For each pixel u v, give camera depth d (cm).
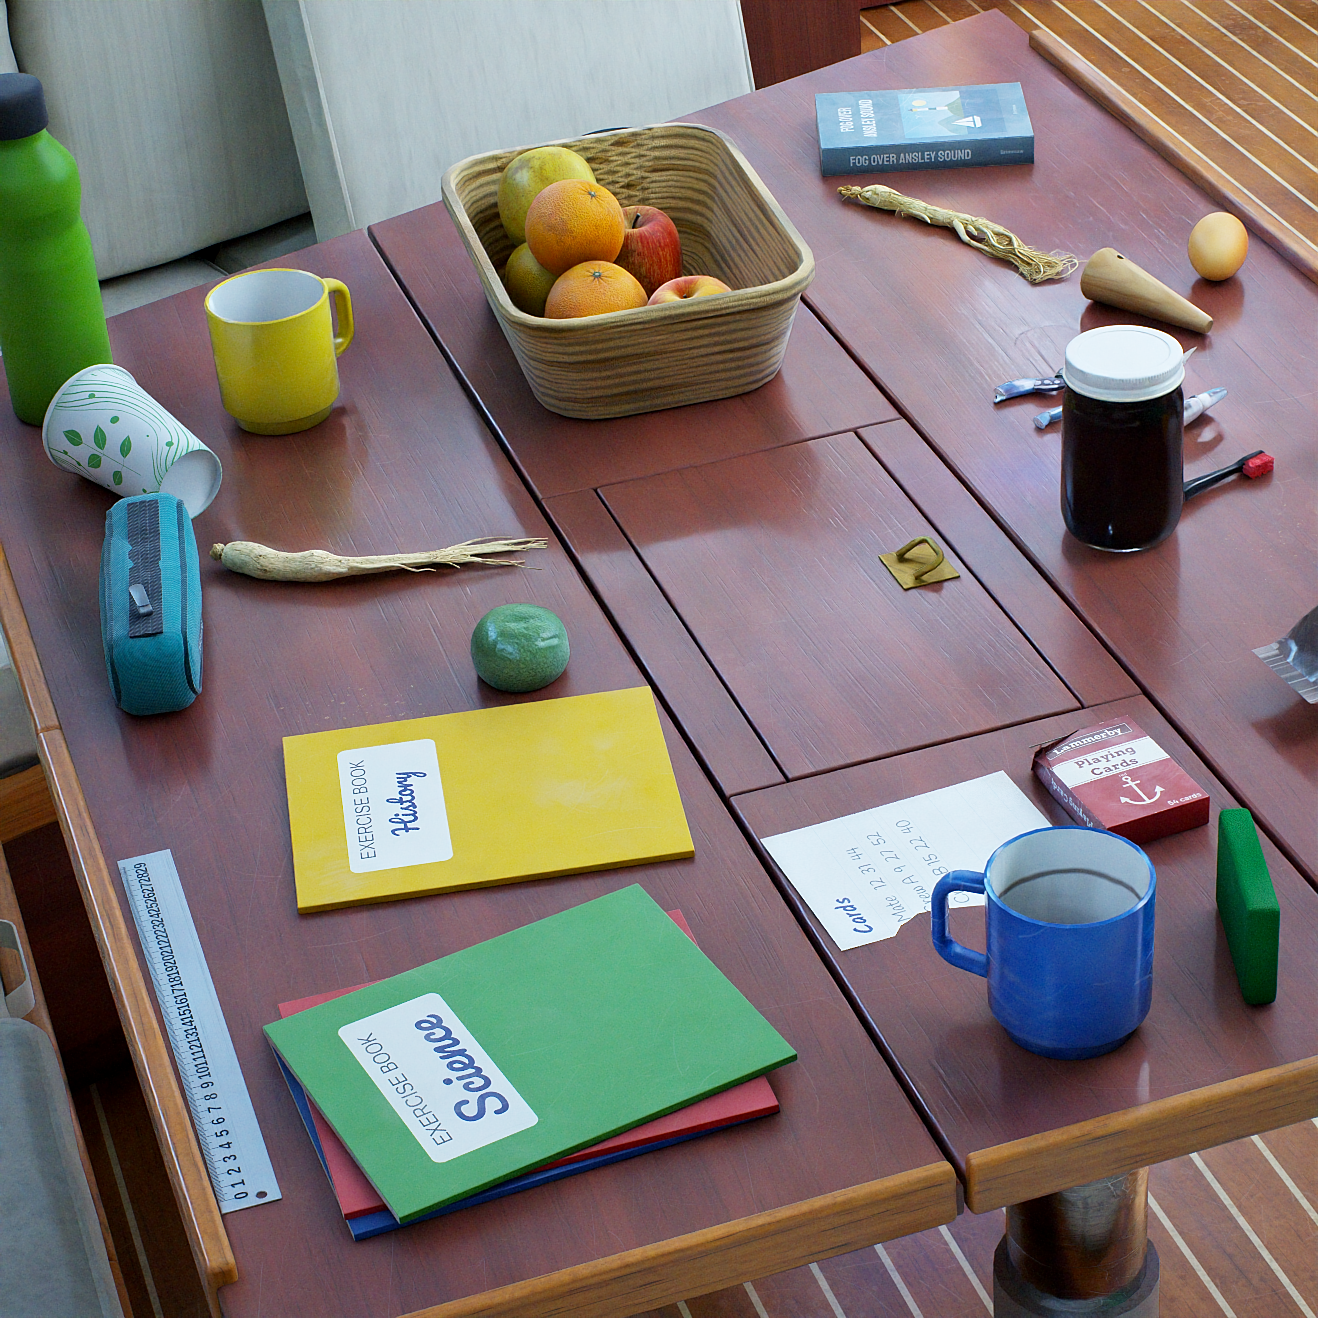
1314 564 199.1
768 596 200.1
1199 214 242.2
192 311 239.4
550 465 216.0
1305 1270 248.6
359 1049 163.3
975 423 217.0
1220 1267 249.5
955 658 192.8
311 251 246.7
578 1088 159.6
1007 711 187.6
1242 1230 252.7
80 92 293.2
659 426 219.5
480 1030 163.9
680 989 165.6
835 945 170.2
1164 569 199.7
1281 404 216.6
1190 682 188.9
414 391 226.2
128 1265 257.8
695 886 175.4
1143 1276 181.3
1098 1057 161.2
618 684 192.8
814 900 173.4
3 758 255.9
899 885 174.2
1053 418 215.9
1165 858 174.7
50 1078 196.5
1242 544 201.7
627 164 240.2
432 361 229.9
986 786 181.4
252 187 307.6
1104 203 244.8
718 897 174.4
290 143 307.9
